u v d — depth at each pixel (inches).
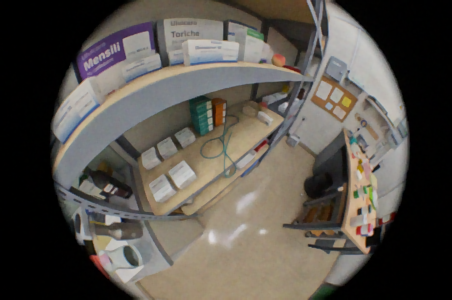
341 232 10.76
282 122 29.52
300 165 58.26
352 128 30.42
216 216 38.93
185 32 6.92
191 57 4.89
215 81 5.27
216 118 22.59
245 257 26.17
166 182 12.98
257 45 9.34
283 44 23.41
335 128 41.03
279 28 15.35
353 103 24.10
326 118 43.83
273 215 39.28
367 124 19.89
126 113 2.79
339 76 22.86
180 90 4.22
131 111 2.95
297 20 7.08
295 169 56.27
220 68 4.79
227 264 23.70
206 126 21.19
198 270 20.16
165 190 12.17
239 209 41.61
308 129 58.70
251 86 30.82
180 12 4.76
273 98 34.87
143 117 3.60
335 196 22.38
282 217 38.21
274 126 26.27
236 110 30.13
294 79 14.01
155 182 12.67
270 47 21.79
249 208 41.97
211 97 23.37
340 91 27.96
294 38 19.34
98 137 1.98
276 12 6.99
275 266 21.22
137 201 11.78
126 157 14.84
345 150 27.04
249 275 19.28
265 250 27.93
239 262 24.47
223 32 10.22
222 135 22.23
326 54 21.90
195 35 8.03
